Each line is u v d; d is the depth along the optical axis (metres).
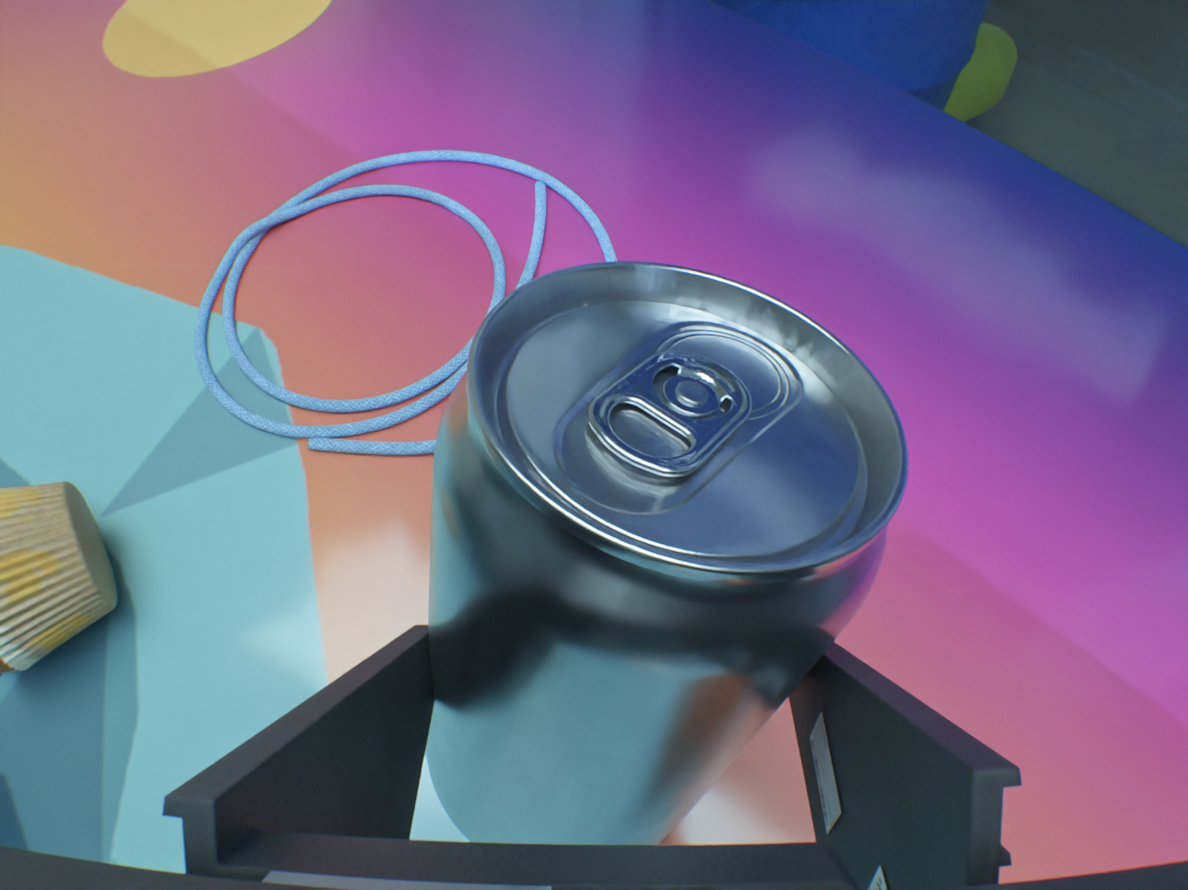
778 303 0.114
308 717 0.077
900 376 0.310
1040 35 1.879
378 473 0.289
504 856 0.058
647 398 0.094
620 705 0.090
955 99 1.480
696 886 0.053
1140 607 0.259
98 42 0.446
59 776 0.231
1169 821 0.222
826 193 0.363
